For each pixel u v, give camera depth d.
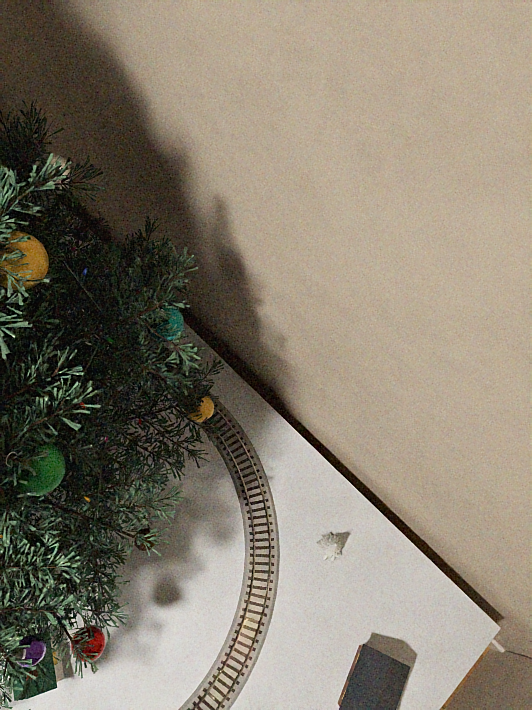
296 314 0.849
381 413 0.864
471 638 1.051
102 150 1.020
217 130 0.636
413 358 0.658
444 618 1.066
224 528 1.133
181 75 0.610
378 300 0.626
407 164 0.438
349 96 0.434
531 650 1.148
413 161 0.431
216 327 1.291
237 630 1.045
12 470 0.471
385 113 0.418
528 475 0.638
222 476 1.178
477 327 0.518
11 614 0.550
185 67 0.591
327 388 0.981
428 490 0.945
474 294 0.487
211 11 0.489
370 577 1.097
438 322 0.563
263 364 1.199
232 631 1.045
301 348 0.939
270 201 0.659
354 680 0.954
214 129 0.640
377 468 1.086
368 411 0.902
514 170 0.364
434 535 1.106
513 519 0.756
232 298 1.041
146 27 0.593
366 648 0.976
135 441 0.896
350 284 0.651
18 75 1.099
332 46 0.410
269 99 0.518
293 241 0.686
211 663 1.027
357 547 1.121
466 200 0.417
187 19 0.525
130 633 1.046
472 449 0.705
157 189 0.937
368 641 1.048
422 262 0.514
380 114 0.422
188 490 1.165
